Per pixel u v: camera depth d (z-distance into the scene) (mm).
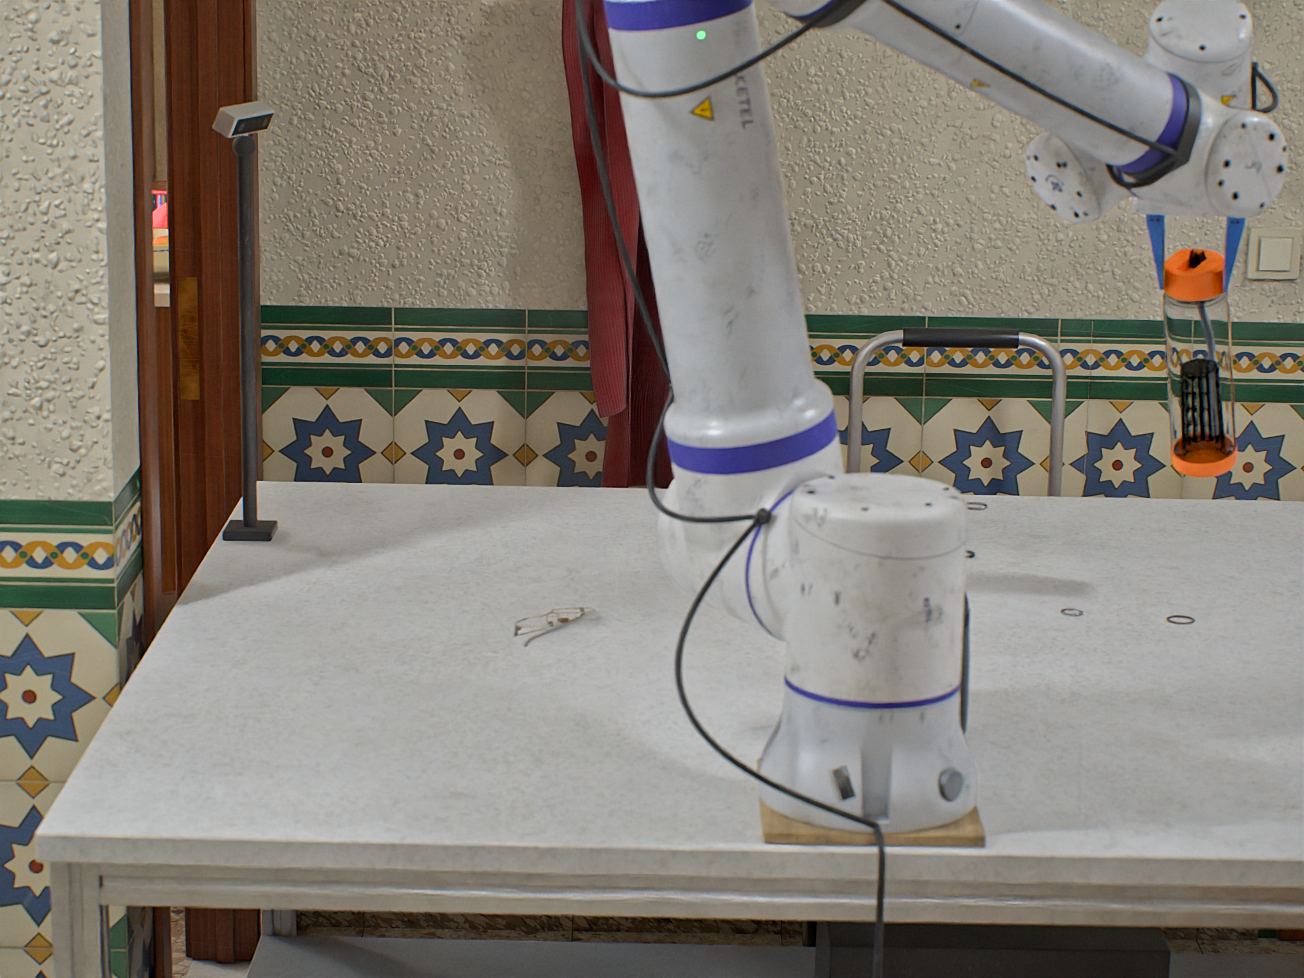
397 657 2969
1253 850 2461
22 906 3150
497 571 3302
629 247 4057
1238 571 3358
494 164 4152
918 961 3116
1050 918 2469
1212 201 2580
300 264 4187
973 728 2774
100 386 3007
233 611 3123
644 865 2451
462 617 3116
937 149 4147
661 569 3323
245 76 3980
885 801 2465
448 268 4189
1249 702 2868
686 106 2438
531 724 2763
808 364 2565
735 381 2525
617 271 4064
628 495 3670
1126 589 3273
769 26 4103
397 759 2656
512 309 4205
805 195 4163
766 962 3750
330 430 4248
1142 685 2918
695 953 3776
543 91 4126
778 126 4139
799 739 2485
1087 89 2478
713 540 2583
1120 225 4174
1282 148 2597
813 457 2557
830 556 2428
